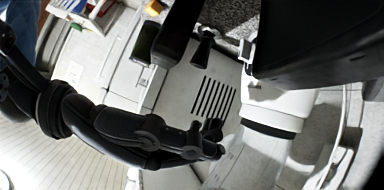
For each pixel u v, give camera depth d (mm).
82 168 1048
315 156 158
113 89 765
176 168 542
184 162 93
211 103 348
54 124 70
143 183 350
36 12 107
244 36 264
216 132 121
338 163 77
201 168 537
